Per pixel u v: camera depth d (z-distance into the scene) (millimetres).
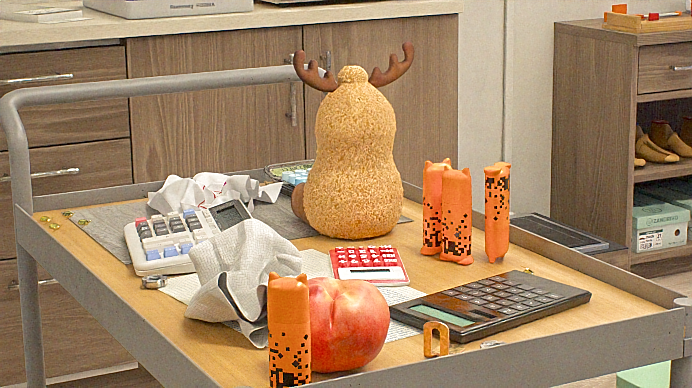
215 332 1252
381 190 1532
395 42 3225
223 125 3064
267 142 3124
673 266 4044
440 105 3321
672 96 3853
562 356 1185
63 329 2990
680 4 4280
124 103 2944
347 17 3129
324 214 1539
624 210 3870
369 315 1114
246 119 3087
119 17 2988
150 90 1795
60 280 1499
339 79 1538
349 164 1524
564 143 4094
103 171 2955
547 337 1173
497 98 4032
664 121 4190
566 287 1328
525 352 1165
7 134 1659
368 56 3199
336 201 1526
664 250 3978
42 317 2961
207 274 1321
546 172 4175
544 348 1174
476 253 1493
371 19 3192
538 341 1169
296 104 3138
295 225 1615
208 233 1498
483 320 1234
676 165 3970
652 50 3782
